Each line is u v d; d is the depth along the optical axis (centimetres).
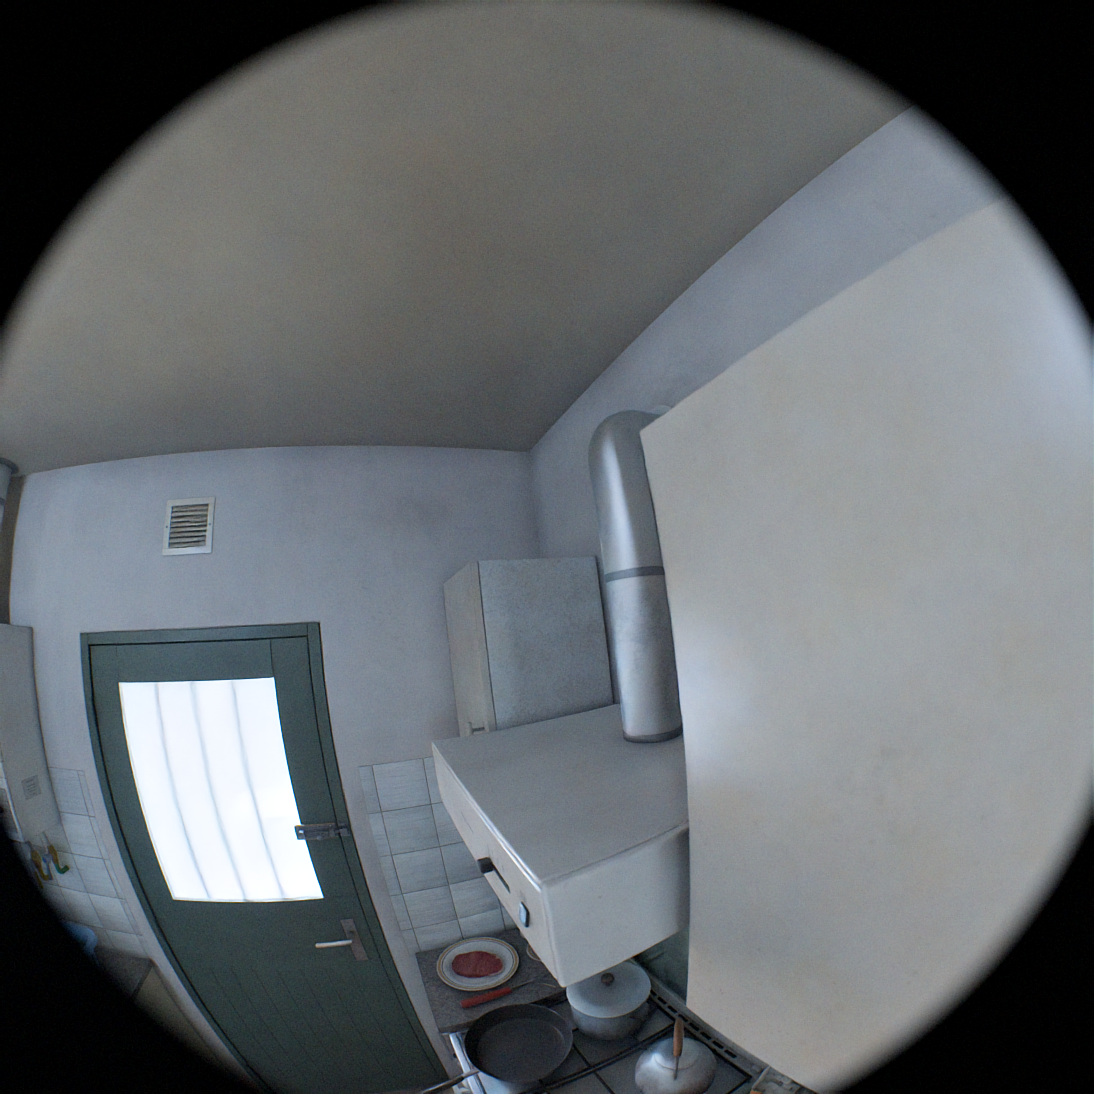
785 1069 12.8
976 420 10.7
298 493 104.0
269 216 34.9
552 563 95.5
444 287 60.1
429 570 117.4
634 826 33.8
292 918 77.8
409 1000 82.9
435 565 118.4
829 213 34.8
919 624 14.3
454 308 66.1
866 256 32.8
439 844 102.5
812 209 36.9
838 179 30.8
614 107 28.0
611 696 96.0
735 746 25.3
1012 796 8.4
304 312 57.1
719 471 26.2
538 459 131.4
